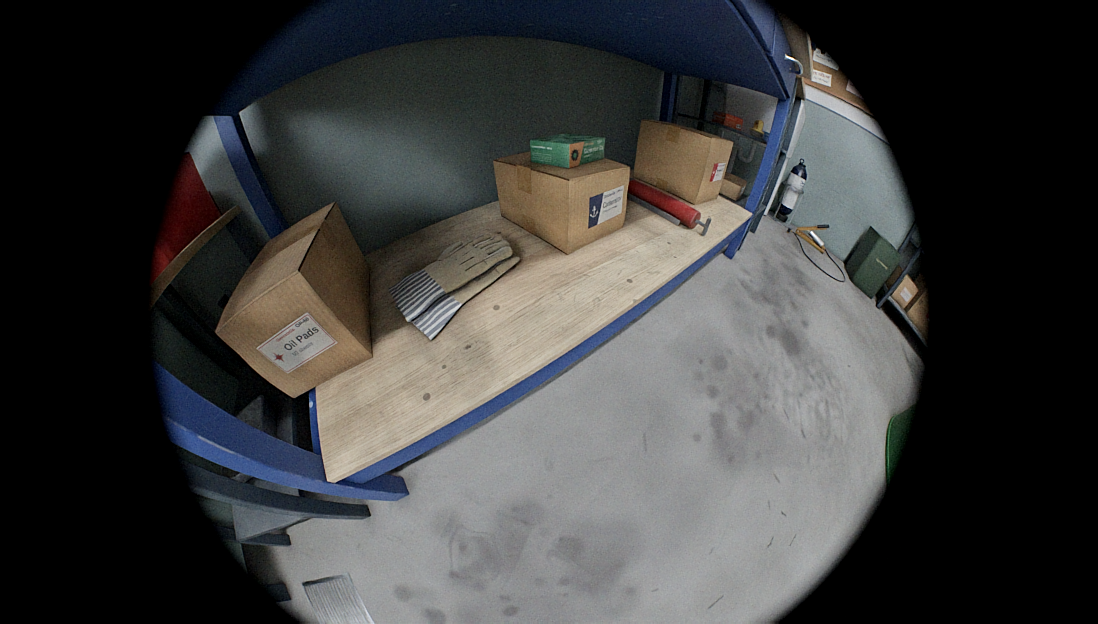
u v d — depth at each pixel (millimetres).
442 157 556
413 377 308
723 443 413
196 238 125
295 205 376
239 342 168
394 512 350
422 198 602
